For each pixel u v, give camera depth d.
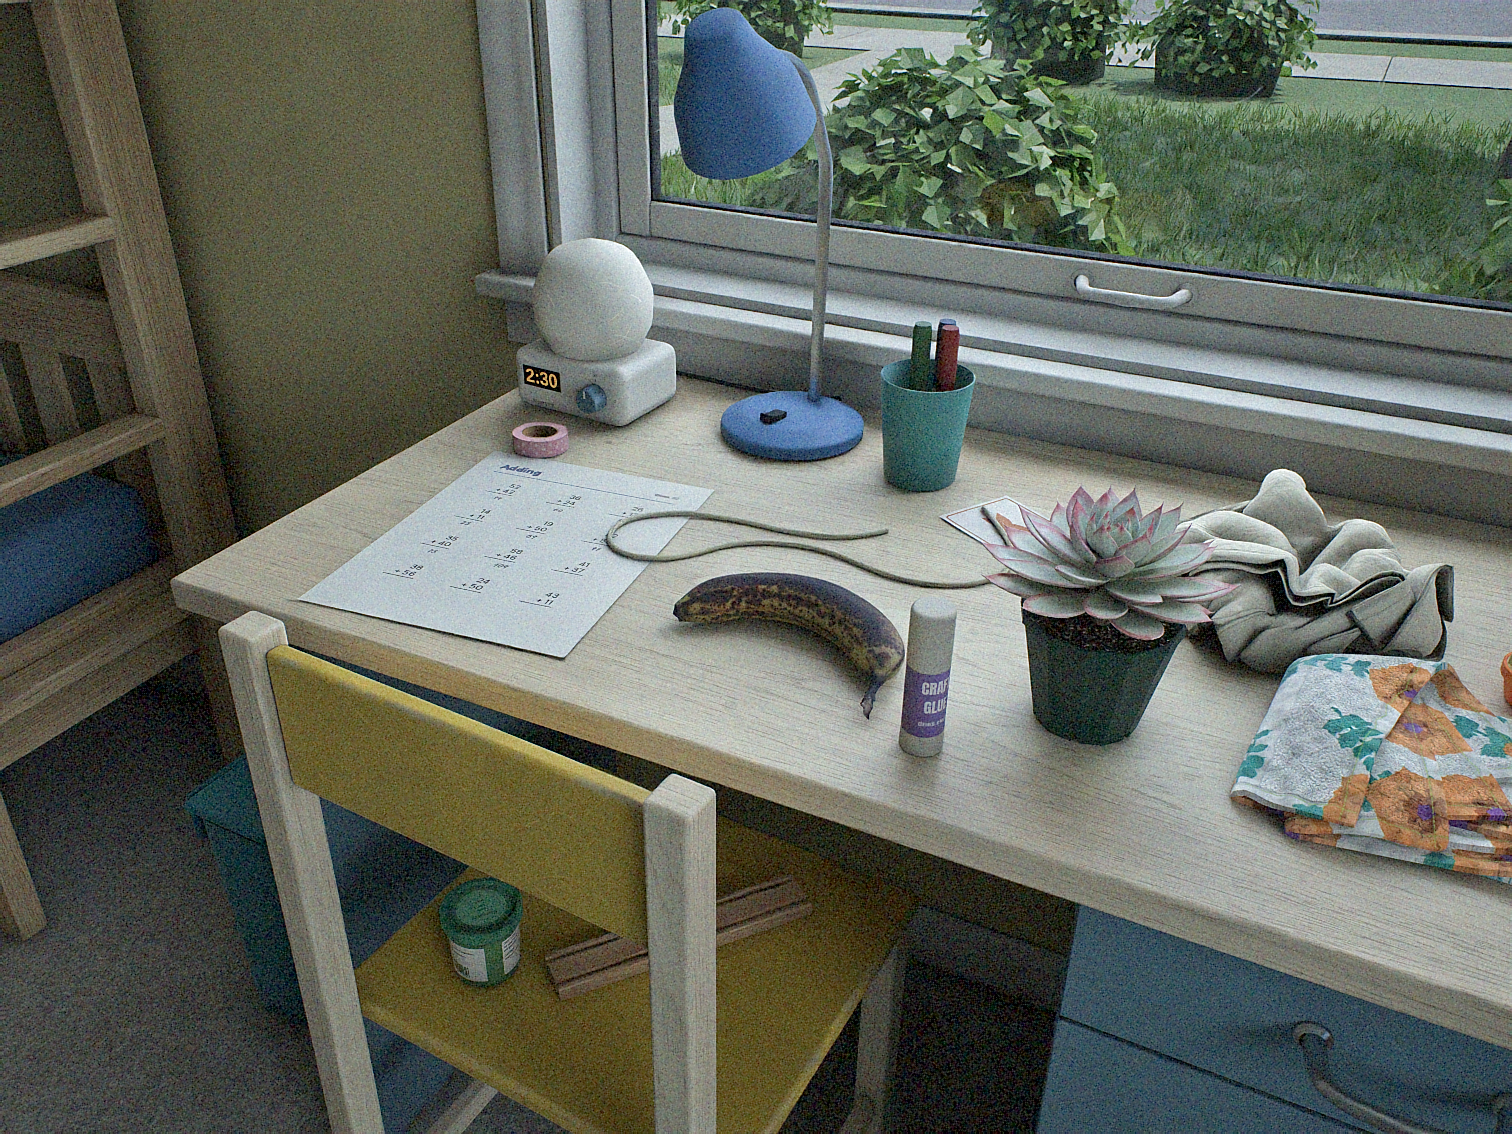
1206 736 0.787
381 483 1.084
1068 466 1.132
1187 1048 0.744
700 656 0.857
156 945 1.588
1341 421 1.044
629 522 1.026
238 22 1.409
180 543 1.688
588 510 1.043
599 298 1.139
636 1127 0.882
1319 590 0.834
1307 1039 0.693
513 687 0.824
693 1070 0.735
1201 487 1.097
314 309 1.554
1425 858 0.684
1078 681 0.746
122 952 1.579
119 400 1.708
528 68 1.263
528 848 0.734
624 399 1.169
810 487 1.088
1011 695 0.822
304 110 1.423
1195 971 0.716
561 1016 0.964
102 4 1.430
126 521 1.674
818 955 1.019
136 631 1.624
